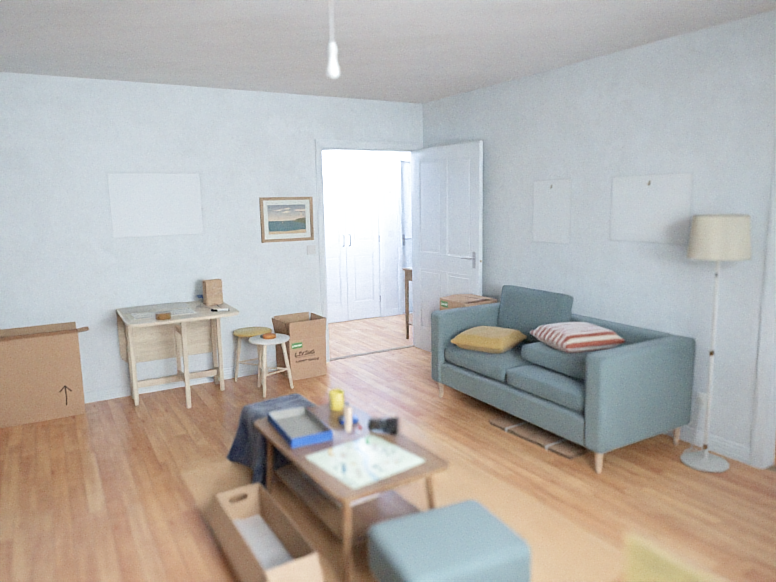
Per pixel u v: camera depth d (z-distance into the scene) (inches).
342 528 98.35
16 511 119.42
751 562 98.35
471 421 162.49
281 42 138.23
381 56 153.77
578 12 119.91
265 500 112.05
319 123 211.78
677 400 138.67
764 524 109.48
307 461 101.13
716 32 131.34
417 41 139.72
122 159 180.95
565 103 170.31
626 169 154.73
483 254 208.67
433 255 226.71
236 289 203.95
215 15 117.24
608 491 122.77
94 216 179.00
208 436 155.69
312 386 195.70
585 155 165.85
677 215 143.51
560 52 153.26
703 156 136.55
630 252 156.05
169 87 185.16
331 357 231.18
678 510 114.89
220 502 107.49
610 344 142.36
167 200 188.96
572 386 136.63
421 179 228.89
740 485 124.18
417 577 75.87
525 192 187.73
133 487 128.54
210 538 108.48
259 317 209.40
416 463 99.34
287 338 188.04
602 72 158.36
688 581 42.38
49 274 174.88
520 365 156.97
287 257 211.93
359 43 140.49
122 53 145.47
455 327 178.42
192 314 172.09
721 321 136.52
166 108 185.47
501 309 183.87
